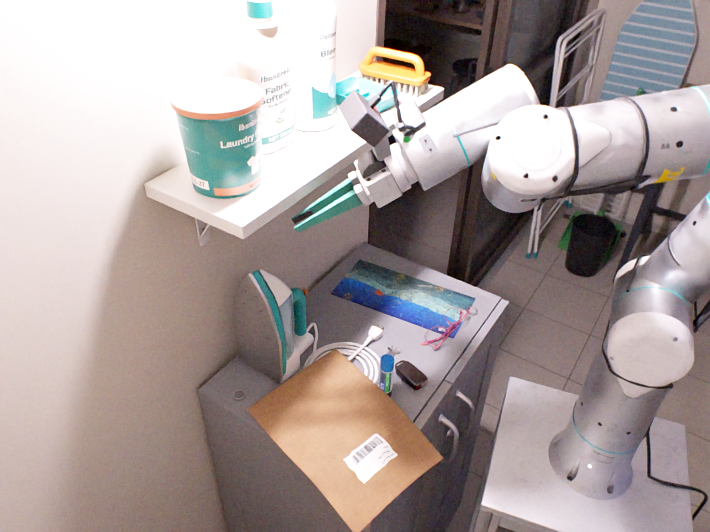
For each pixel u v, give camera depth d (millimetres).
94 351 882
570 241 2817
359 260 1425
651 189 2497
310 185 864
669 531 1051
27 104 665
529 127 661
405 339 1221
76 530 991
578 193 687
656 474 1142
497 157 668
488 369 1405
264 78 843
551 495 1104
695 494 1957
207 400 1103
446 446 1305
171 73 819
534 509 1082
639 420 982
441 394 1110
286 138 929
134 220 857
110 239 833
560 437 1161
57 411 863
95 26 700
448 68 4513
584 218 2851
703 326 2596
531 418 1243
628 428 995
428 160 801
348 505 933
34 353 793
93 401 917
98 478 991
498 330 1334
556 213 3301
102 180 786
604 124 660
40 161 702
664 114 650
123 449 1019
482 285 2788
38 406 830
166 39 792
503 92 782
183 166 884
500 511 1079
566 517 1070
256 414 1054
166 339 1011
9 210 691
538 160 658
